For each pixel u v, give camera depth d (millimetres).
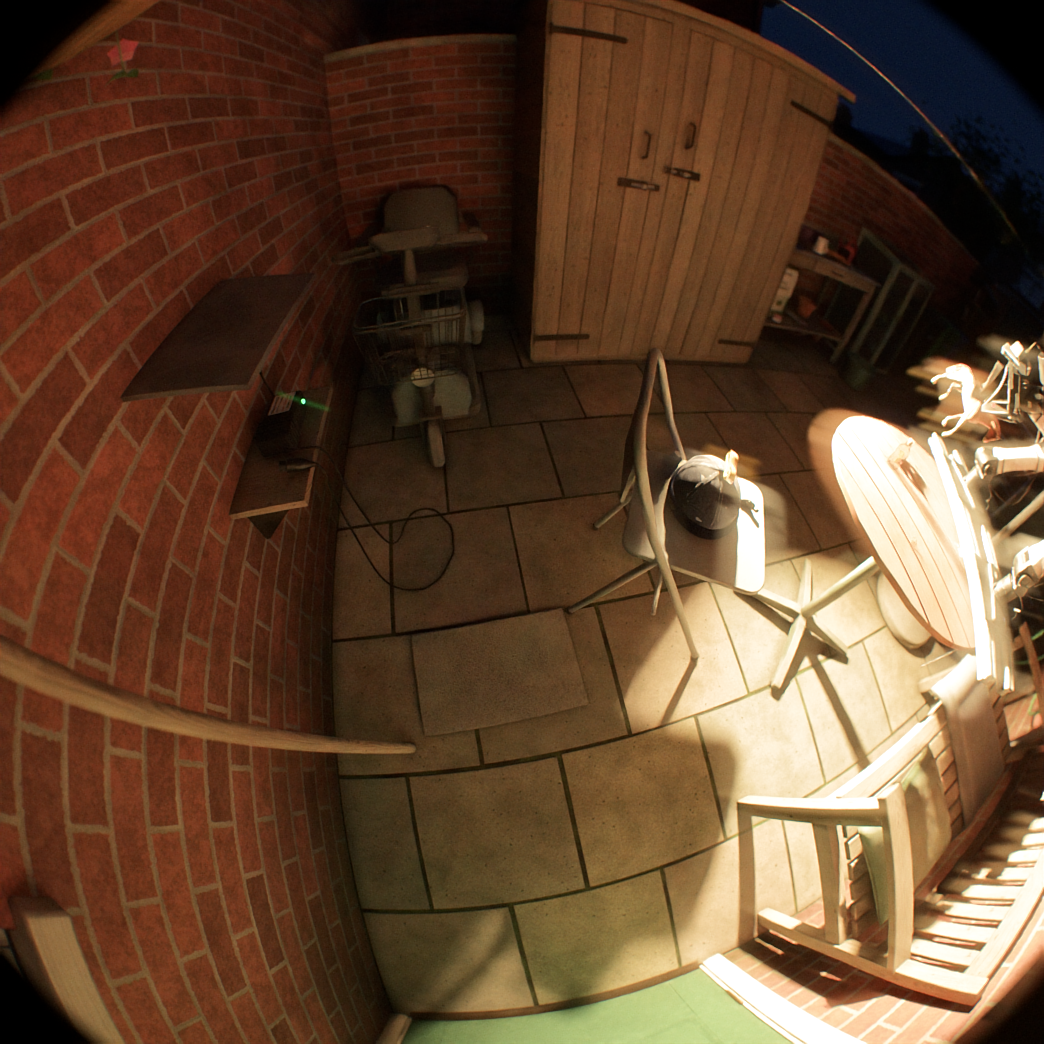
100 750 229
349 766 946
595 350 1982
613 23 509
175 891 221
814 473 1656
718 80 686
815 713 1026
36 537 201
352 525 1407
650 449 1667
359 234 1662
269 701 708
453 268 1497
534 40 663
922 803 406
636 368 2024
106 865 139
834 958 310
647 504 670
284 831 569
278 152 681
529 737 1030
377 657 1142
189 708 444
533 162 1156
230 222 567
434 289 1000
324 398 884
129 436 384
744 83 667
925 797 413
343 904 628
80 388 265
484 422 1724
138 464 409
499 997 540
